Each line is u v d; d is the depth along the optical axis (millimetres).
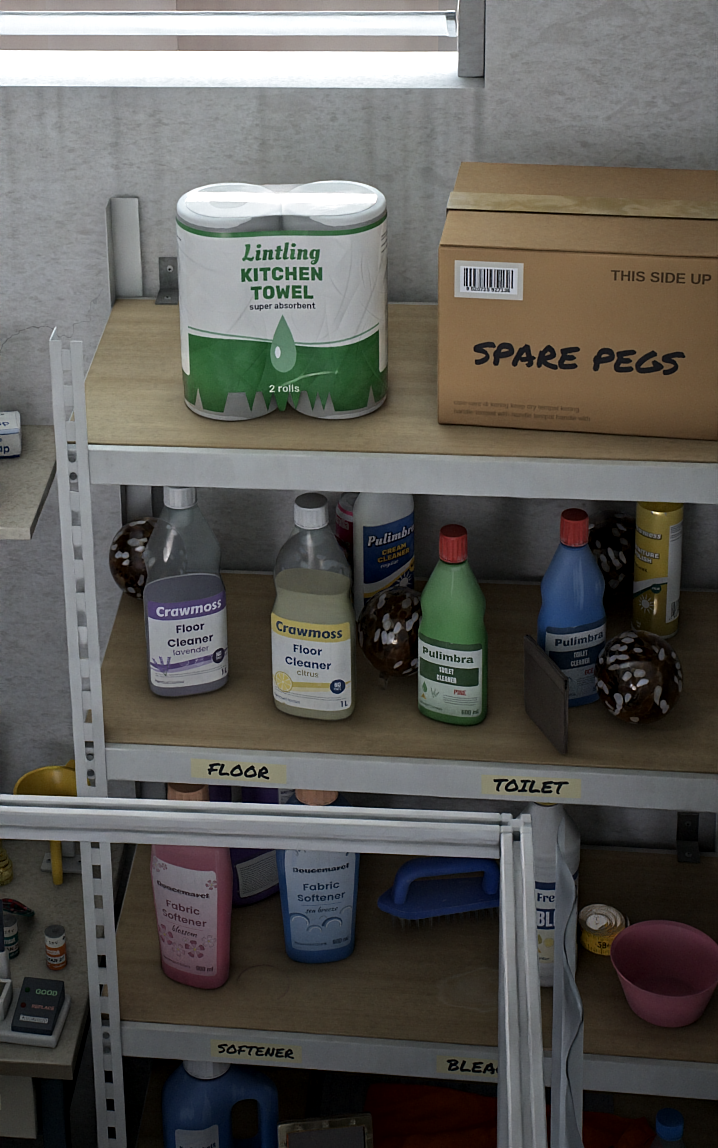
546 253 2450
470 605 2629
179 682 2752
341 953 2907
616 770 2603
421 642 2672
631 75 2721
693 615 2877
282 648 2687
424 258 2843
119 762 2686
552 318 2475
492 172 2649
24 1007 2863
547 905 2808
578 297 2460
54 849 3083
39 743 3189
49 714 3169
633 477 2459
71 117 2841
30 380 2983
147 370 2704
